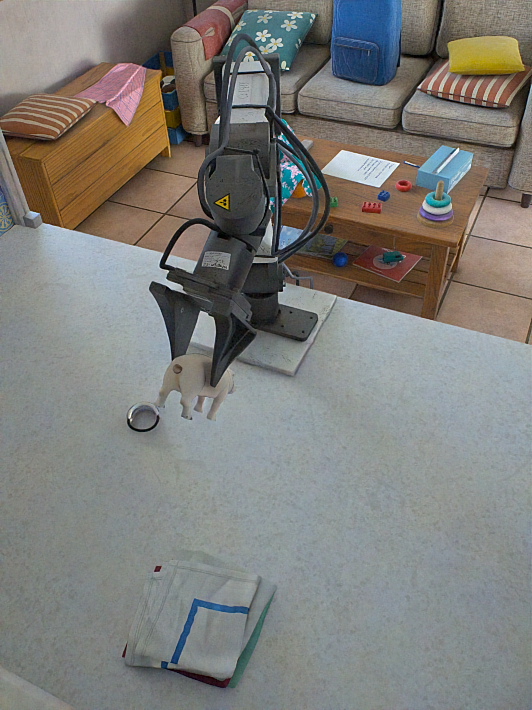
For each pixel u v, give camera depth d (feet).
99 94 9.663
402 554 2.825
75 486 3.162
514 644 2.535
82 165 9.192
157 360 3.749
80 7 10.182
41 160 8.349
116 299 4.160
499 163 9.200
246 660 2.523
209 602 2.659
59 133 8.549
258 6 10.812
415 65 10.086
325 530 2.925
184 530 2.961
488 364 3.595
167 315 2.336
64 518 3.038
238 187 2.082
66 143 8.679
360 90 9.568
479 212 9.590
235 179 2.086
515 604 2.646
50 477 3.207
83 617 2.698
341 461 3.186
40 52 9.689
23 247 4.626
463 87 8.857
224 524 2.973
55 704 0.339
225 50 10.386
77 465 3.250
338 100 9.554
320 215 7.209
